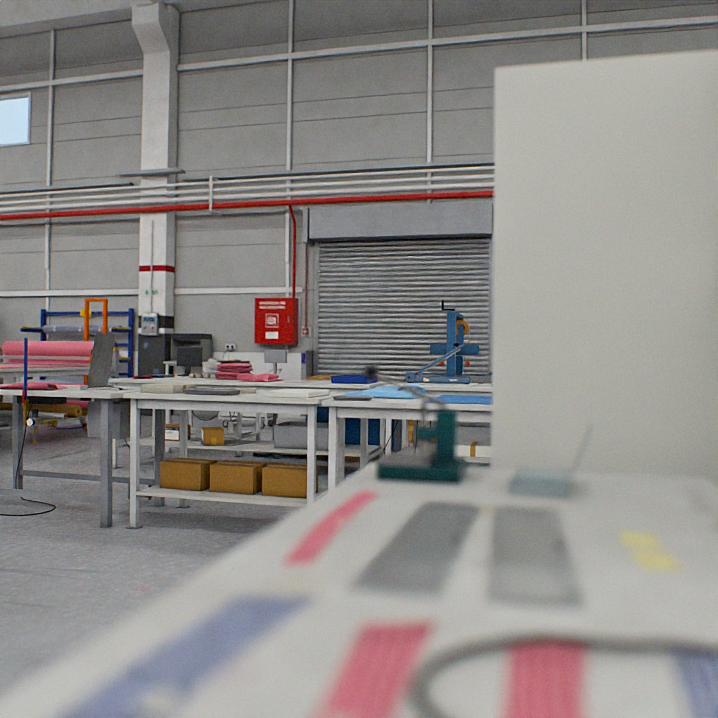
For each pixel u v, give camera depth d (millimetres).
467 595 709
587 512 1095
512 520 1030
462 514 1054
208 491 4173
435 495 1222
